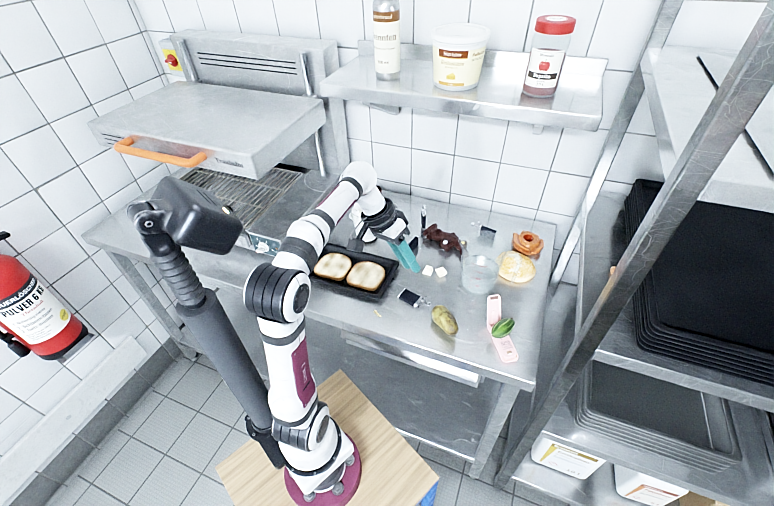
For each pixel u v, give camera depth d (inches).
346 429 36.81
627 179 43.22
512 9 36.73
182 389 71.91
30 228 47.78
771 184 17.85
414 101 35.94
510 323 36.29
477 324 38.98
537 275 43.62
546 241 47.75
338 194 23.45
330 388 39.94
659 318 27.91
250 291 18.31
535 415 39.29
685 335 26.04
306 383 22.90
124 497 59.09
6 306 42.36
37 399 53.60
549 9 35.62
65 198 50.64
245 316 74.20
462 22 39.09
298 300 18.74
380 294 41.34
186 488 59.70
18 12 41.80
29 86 44.24
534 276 43.52
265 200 49.10
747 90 15.67
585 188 45.77
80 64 48.50
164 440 65.17
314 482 27.35
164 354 73.26
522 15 36.74
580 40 36.28
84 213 53.40
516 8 36.56
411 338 38.03
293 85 46.38
